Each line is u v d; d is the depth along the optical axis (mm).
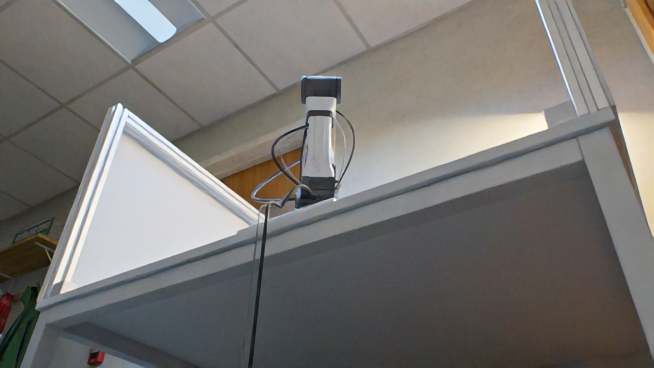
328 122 1139
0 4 2694
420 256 971
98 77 3078
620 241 599
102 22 2804
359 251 962
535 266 991
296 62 2952
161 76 3059
